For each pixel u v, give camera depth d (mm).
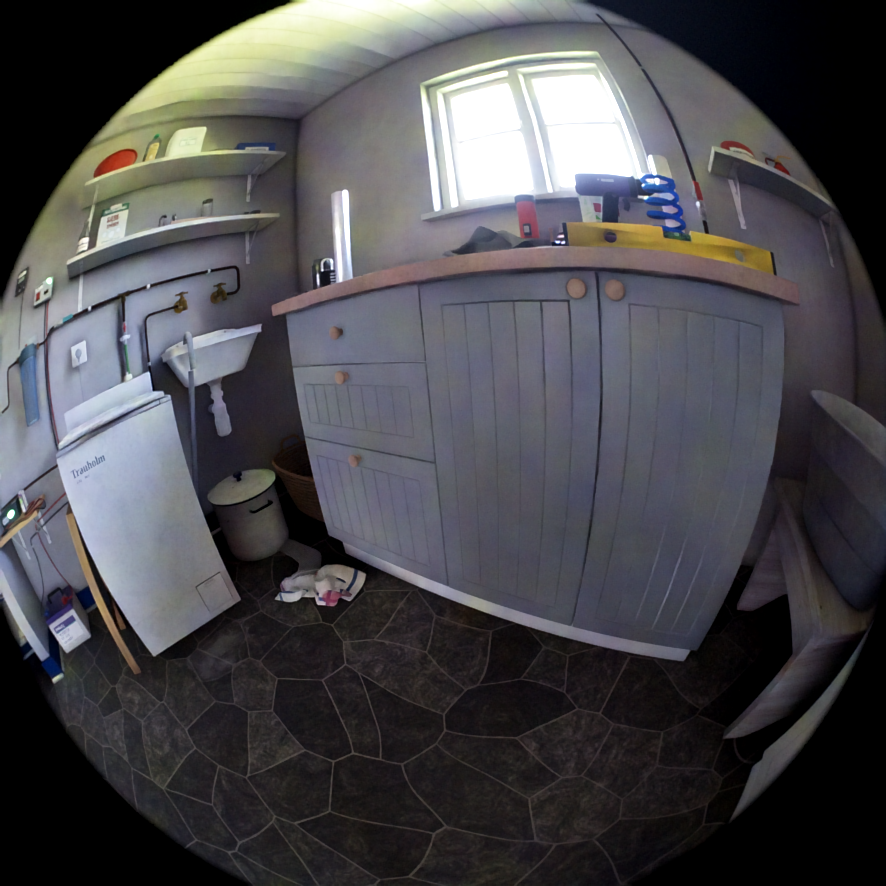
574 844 257
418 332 712
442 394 733
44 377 558
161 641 712
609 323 497
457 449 760
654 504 549
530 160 927
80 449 504
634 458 549
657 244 400
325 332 869
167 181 786
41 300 402
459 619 962
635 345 485
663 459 516
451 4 299
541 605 776
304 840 285
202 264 1163
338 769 507
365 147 1125
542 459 655
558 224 904
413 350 735
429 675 782
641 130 565
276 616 980
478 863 259
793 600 346
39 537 545
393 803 429
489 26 478
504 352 624
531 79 705
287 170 1341
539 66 612
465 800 434
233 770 426
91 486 542
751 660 508
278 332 1621
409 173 1089
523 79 719
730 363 391
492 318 612
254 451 1621
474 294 613
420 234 1183
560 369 576
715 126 353
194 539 853
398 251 1264
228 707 617
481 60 660
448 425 752
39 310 422
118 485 625
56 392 642
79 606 668
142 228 808
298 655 837
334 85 936
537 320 567
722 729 372
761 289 289
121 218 612
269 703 663
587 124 730
